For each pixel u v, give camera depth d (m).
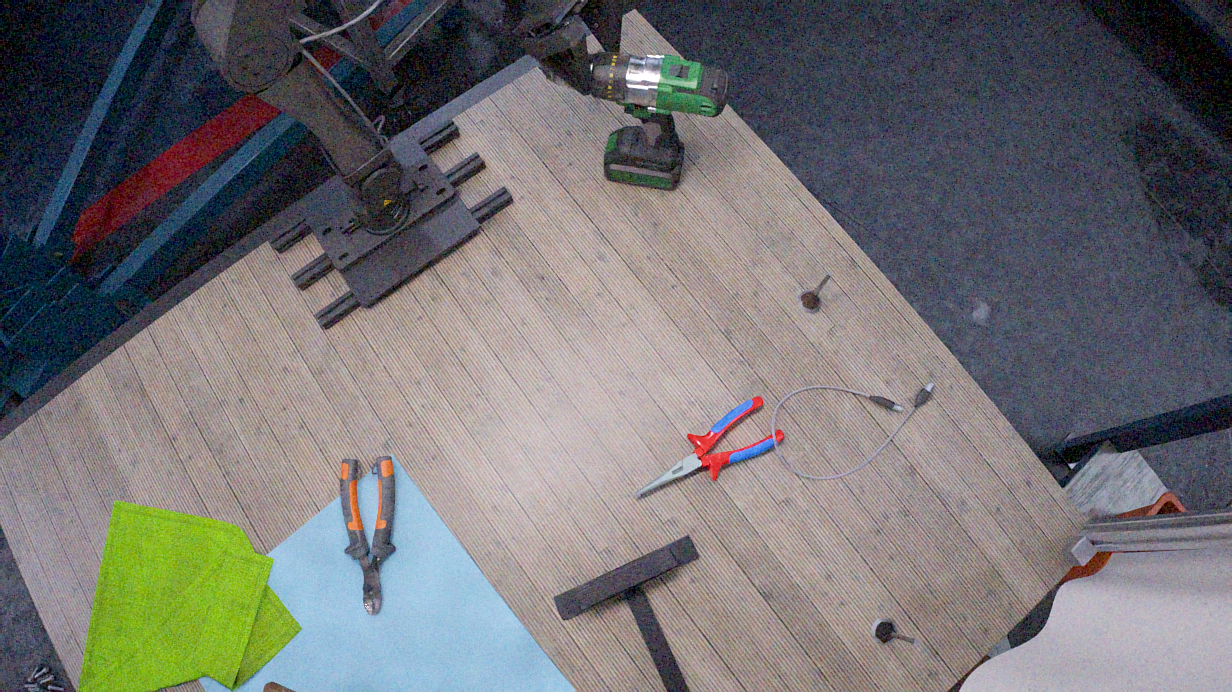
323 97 0.648
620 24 0.763
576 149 0.987
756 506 0.855
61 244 1.788
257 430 0.878
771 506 0.855
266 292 0.929
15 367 1.625
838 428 0.881
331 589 0.822
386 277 0.906
